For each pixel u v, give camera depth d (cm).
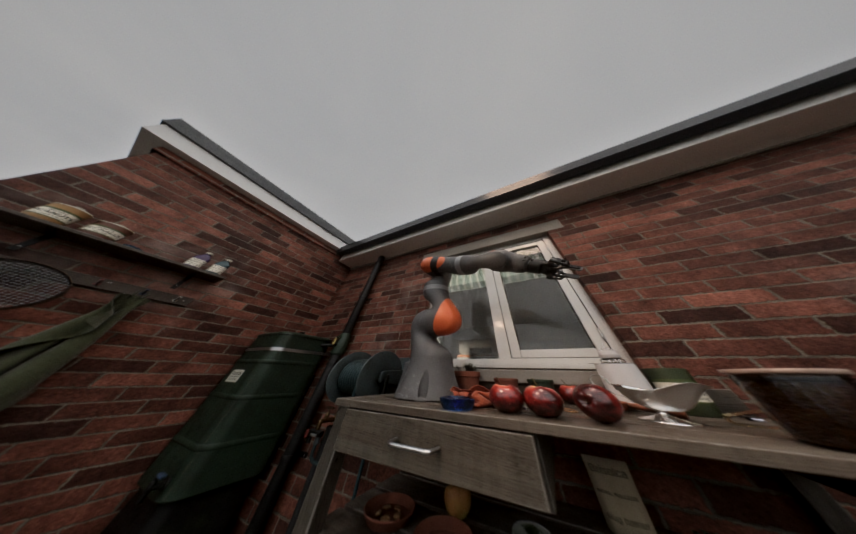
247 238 149.7
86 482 76.3
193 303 115.2
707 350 61.0
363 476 77.5
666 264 84.1
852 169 78.8
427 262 94.9
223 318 124.5
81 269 88.5
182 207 123.5
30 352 70.4
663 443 25.8
